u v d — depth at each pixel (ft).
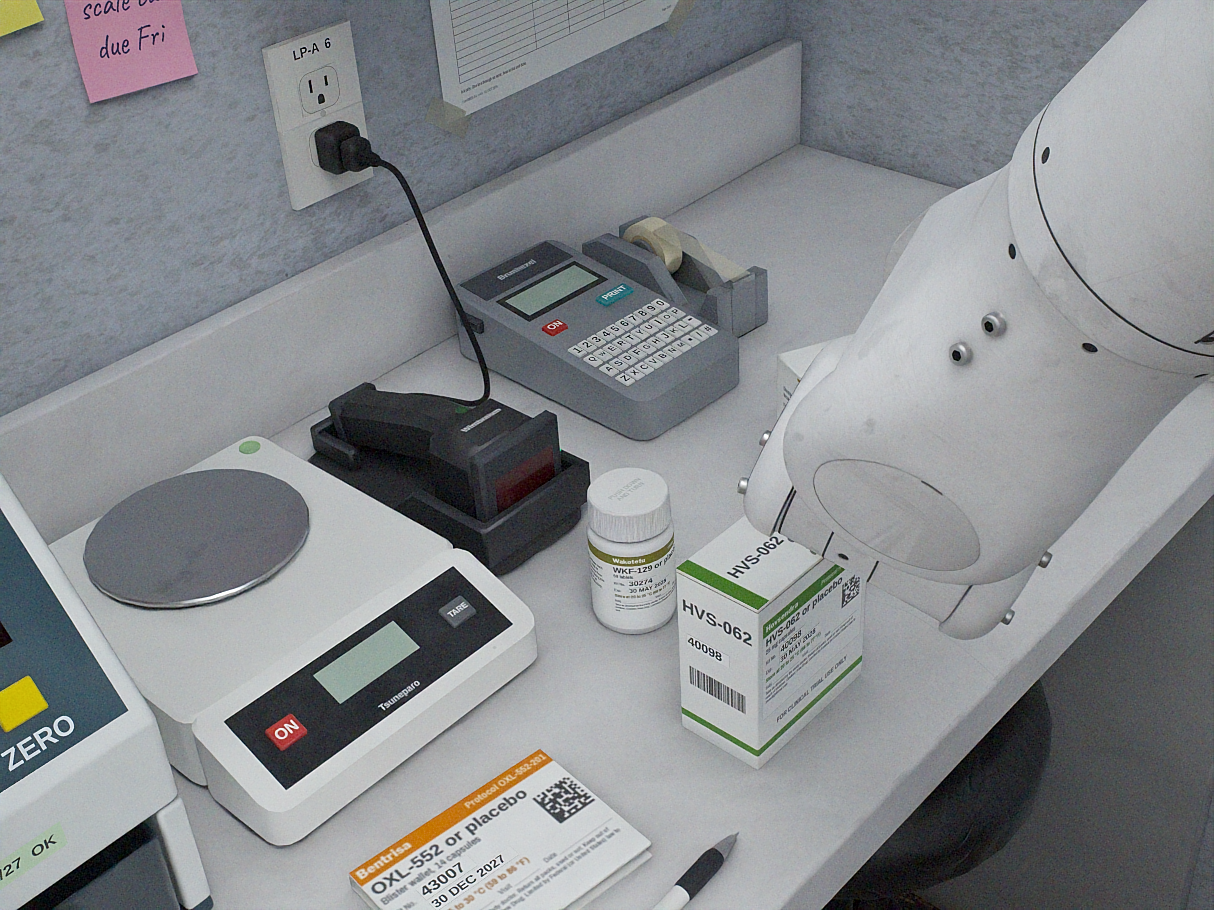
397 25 3.545
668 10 4.234
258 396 3.507
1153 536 3.175
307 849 2.549
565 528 3.188
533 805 2.552
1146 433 1.334
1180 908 5.111
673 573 2.918
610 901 2.426
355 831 2.575
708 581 2.496
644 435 3.464
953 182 4.516
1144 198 1.068
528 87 3.936
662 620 2.938
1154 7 1.062
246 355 3.438
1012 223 1.209
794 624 2.544
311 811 2.537
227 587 2.806
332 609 2.778
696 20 4.345
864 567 1.730
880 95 4.551
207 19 3.168
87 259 3.155
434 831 2.518
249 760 2.535
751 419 3.532
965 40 4.273
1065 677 4.959
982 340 1.283
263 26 3.274
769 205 4.446
